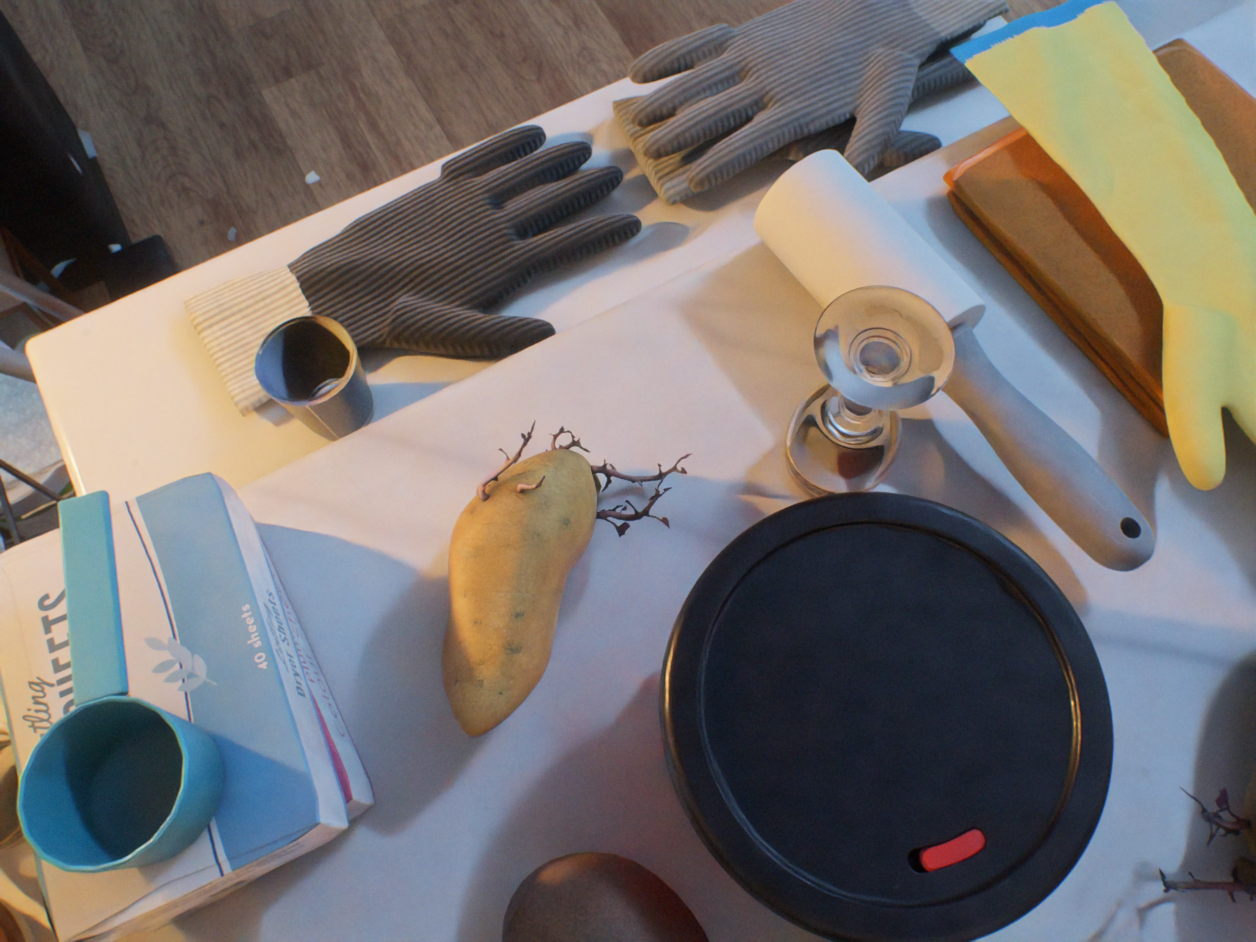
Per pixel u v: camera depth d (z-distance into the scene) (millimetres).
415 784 390
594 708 400
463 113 1658
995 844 311
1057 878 304
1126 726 395
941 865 309
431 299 515
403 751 395
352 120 1655
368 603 418
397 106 1665
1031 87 487
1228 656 406
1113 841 379
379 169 1615
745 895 373
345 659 409
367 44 1719
